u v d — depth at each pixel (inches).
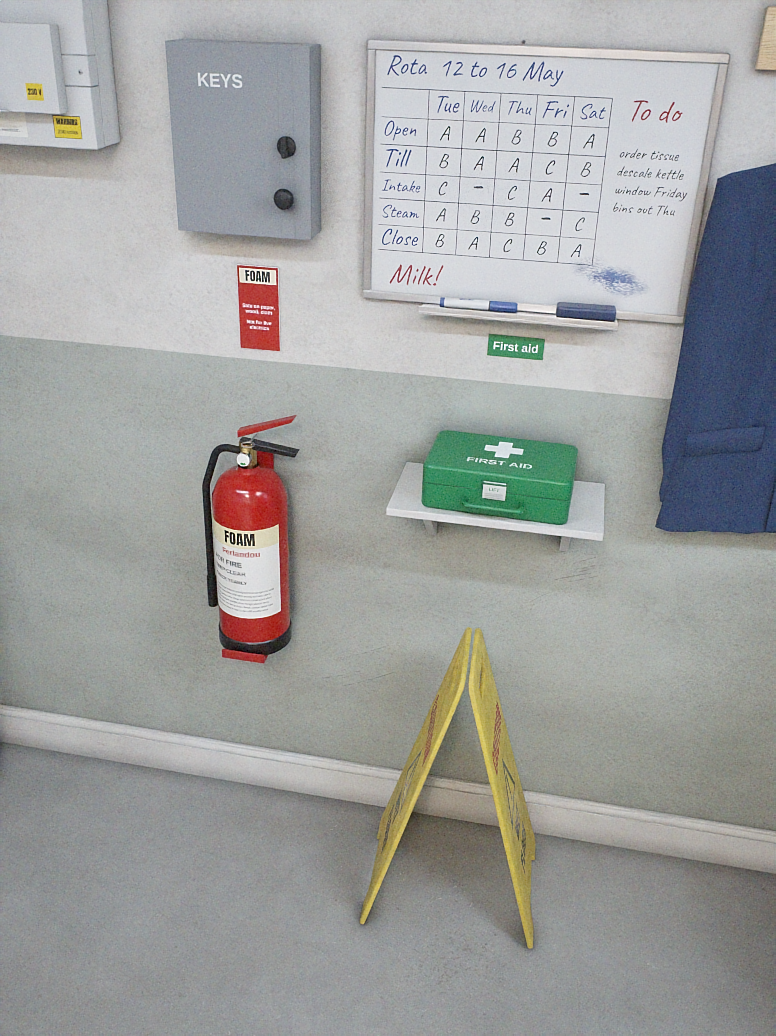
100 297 75.64
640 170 63.44
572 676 82.90
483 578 80.26
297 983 76.86
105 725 96.16
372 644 85.58
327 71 64.85
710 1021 74.89
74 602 90.23
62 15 62.99
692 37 59.76
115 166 70.68
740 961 79.55
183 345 76.09
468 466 68.48
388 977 77.51
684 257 65.34
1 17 63.82
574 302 68.16
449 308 68.12
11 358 79.72
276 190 66.32
